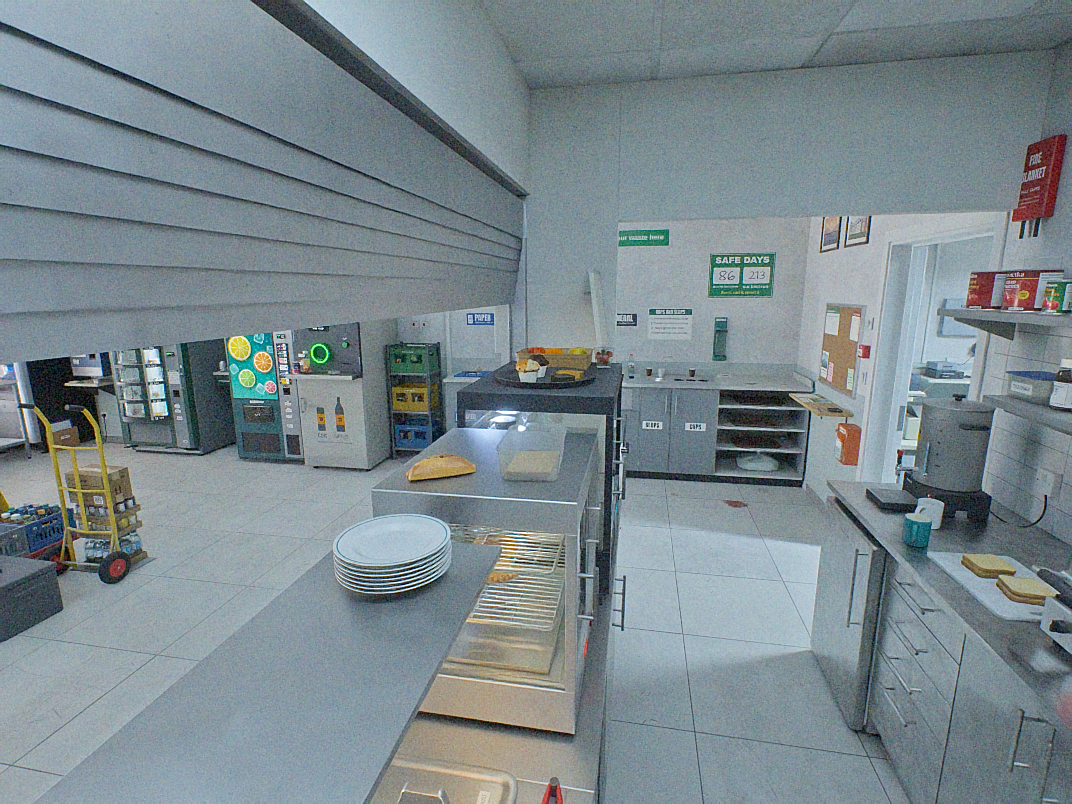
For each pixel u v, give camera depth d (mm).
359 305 1187
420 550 861
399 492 1071
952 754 1580
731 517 4332
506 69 2020
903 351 3441
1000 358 2299
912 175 2218
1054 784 1201
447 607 809
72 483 3454
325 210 986
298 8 845
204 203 726
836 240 4289
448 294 1708
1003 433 2265
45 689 2504
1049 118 2073
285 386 5497
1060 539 1945
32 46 501
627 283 5412
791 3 1715
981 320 2222
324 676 666
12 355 533
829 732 2234
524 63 2155
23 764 2106
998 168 2158
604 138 2414
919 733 1761
